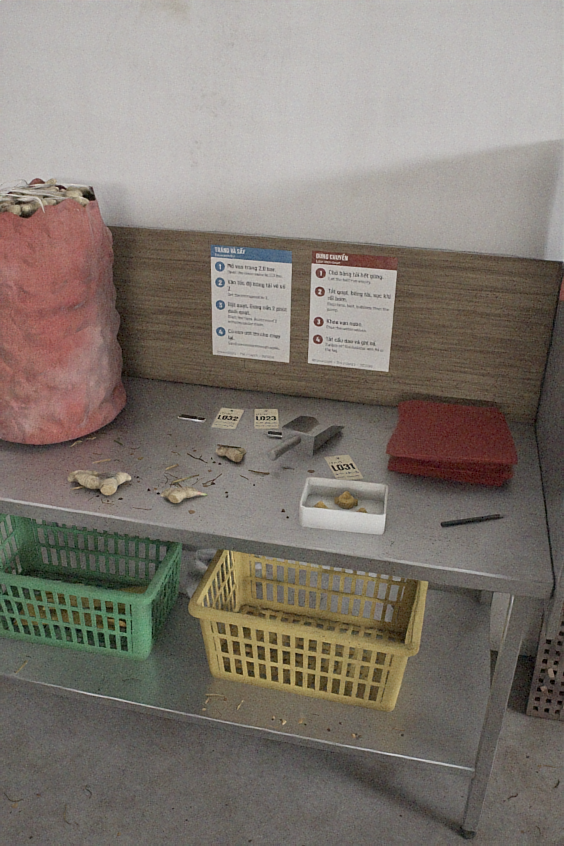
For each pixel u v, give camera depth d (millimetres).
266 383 2071
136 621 1873
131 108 1868
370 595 2207
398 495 1639
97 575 2229
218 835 1780
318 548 1467
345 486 1607
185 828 1794
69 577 2237
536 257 1811
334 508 1582
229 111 1820
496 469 1662
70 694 1869
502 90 1668
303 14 1690
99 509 1565
